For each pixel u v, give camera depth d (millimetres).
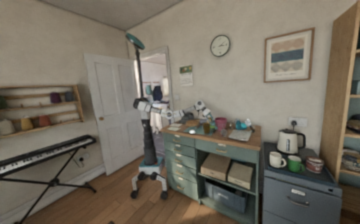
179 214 1371
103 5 1690
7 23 1334
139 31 2259
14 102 1383
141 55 2311
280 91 1292
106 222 1342
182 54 1852
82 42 1888
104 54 2152
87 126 1966
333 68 987
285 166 995
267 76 1322
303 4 1100
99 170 2108
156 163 1652
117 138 2201
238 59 1455
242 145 1036
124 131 2292
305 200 856
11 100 1366
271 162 1007
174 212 1397
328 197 788
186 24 1737
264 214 1023
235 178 1194
